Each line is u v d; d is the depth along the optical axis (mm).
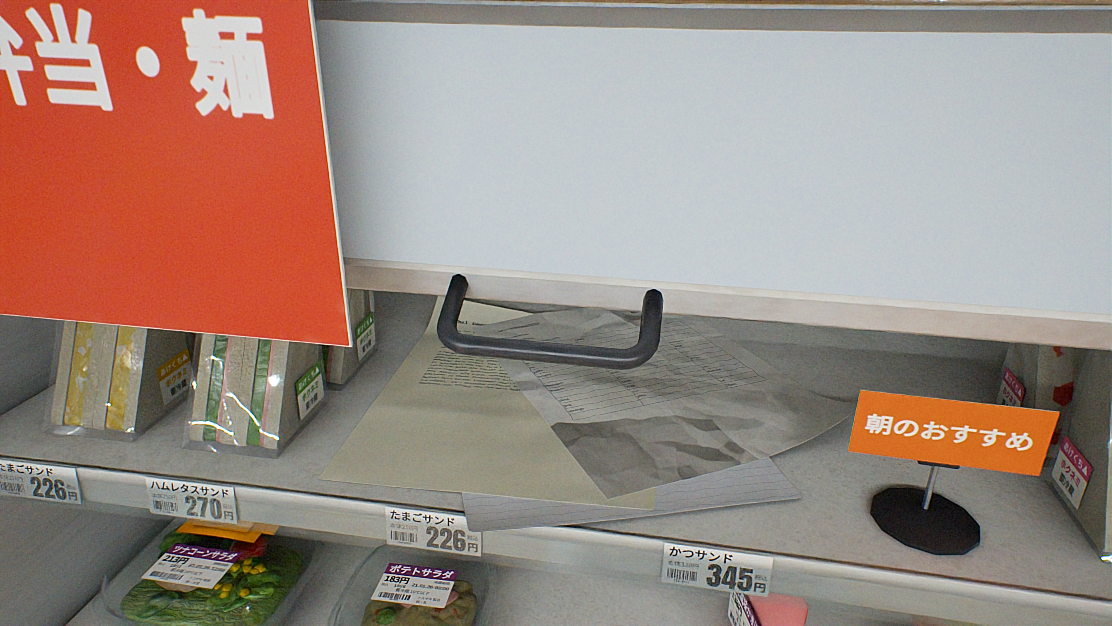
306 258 266
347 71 269
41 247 285
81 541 642
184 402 563
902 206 253
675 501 458
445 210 283
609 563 436
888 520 441
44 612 611
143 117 255
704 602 651
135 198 269
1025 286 256
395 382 595
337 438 520
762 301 284
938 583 401
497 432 528
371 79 268
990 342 685
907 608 410
